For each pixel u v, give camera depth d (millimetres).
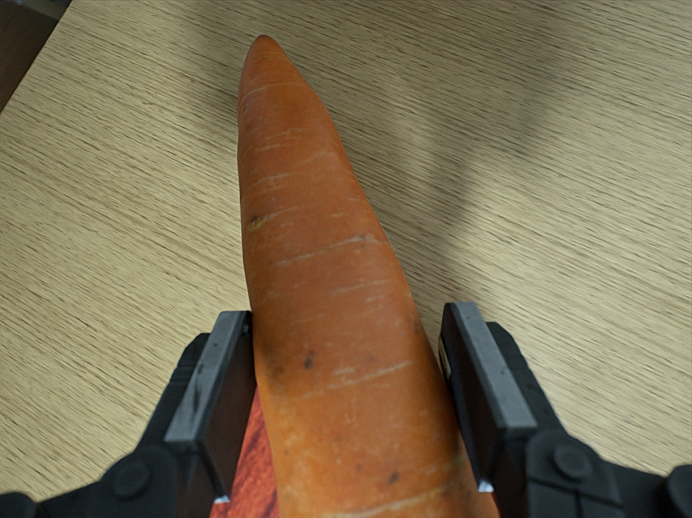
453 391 90
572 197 125
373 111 139
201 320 134
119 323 137
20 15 1168
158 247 140
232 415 78
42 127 154
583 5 136
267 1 151
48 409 135
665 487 53
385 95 139
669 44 130
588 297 120
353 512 70
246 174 102
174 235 140
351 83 141
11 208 150
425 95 137
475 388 73
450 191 130
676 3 132
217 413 69
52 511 57
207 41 152
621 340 117
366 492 71
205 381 72
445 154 133
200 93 148
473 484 79
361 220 96
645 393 114
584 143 128
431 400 82
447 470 76
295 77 115
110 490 54
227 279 135
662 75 128
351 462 73
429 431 78
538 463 56
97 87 154
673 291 117
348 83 141
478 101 134
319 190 96
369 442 74
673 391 113
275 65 115
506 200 128
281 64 117
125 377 133
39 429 134
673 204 121
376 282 89
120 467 57
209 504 68
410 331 88
